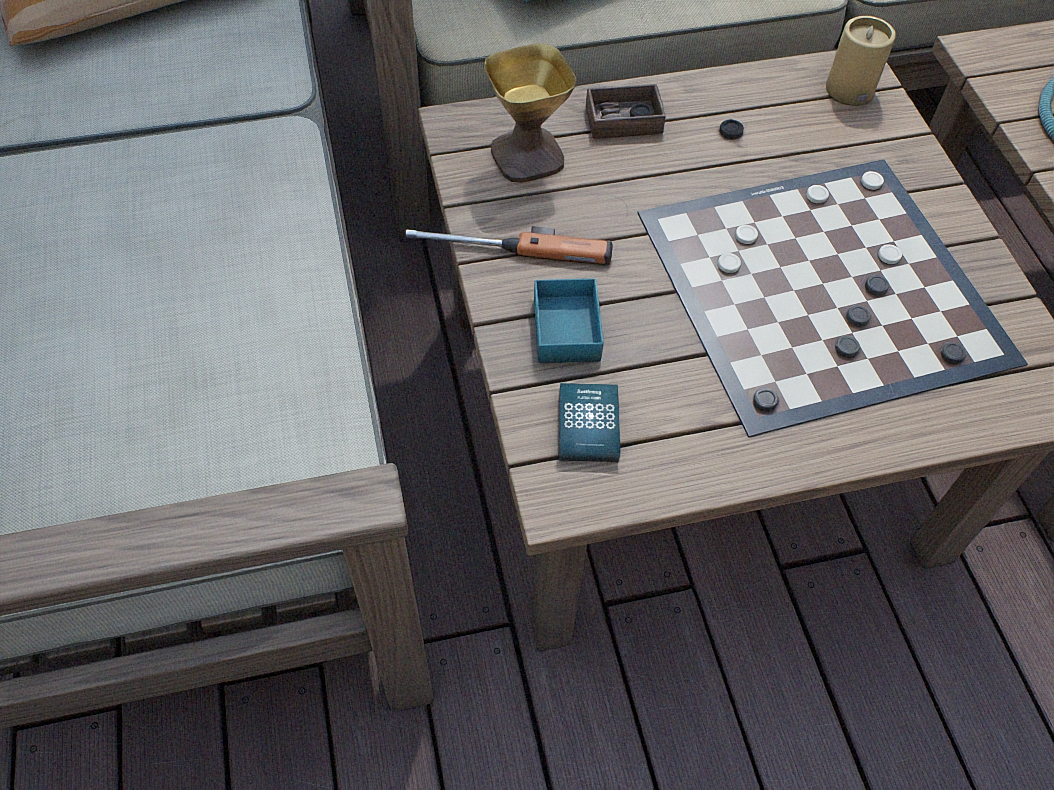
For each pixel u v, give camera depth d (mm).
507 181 1371
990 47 1545
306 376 1234
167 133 1478
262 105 1510
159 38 1580
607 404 1152
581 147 1410
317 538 933
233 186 1408
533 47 1314
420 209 1807
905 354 1217
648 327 1237
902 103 1471
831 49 1742
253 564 939
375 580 1037
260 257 1336
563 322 1235
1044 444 1159
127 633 1155
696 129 1434
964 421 1169
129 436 1179
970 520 1394
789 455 1140
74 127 1478
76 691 1135
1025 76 1509
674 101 1466
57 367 1229
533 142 1356
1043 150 1421
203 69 1545
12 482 1145
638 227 1328
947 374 1202
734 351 1216
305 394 1219
